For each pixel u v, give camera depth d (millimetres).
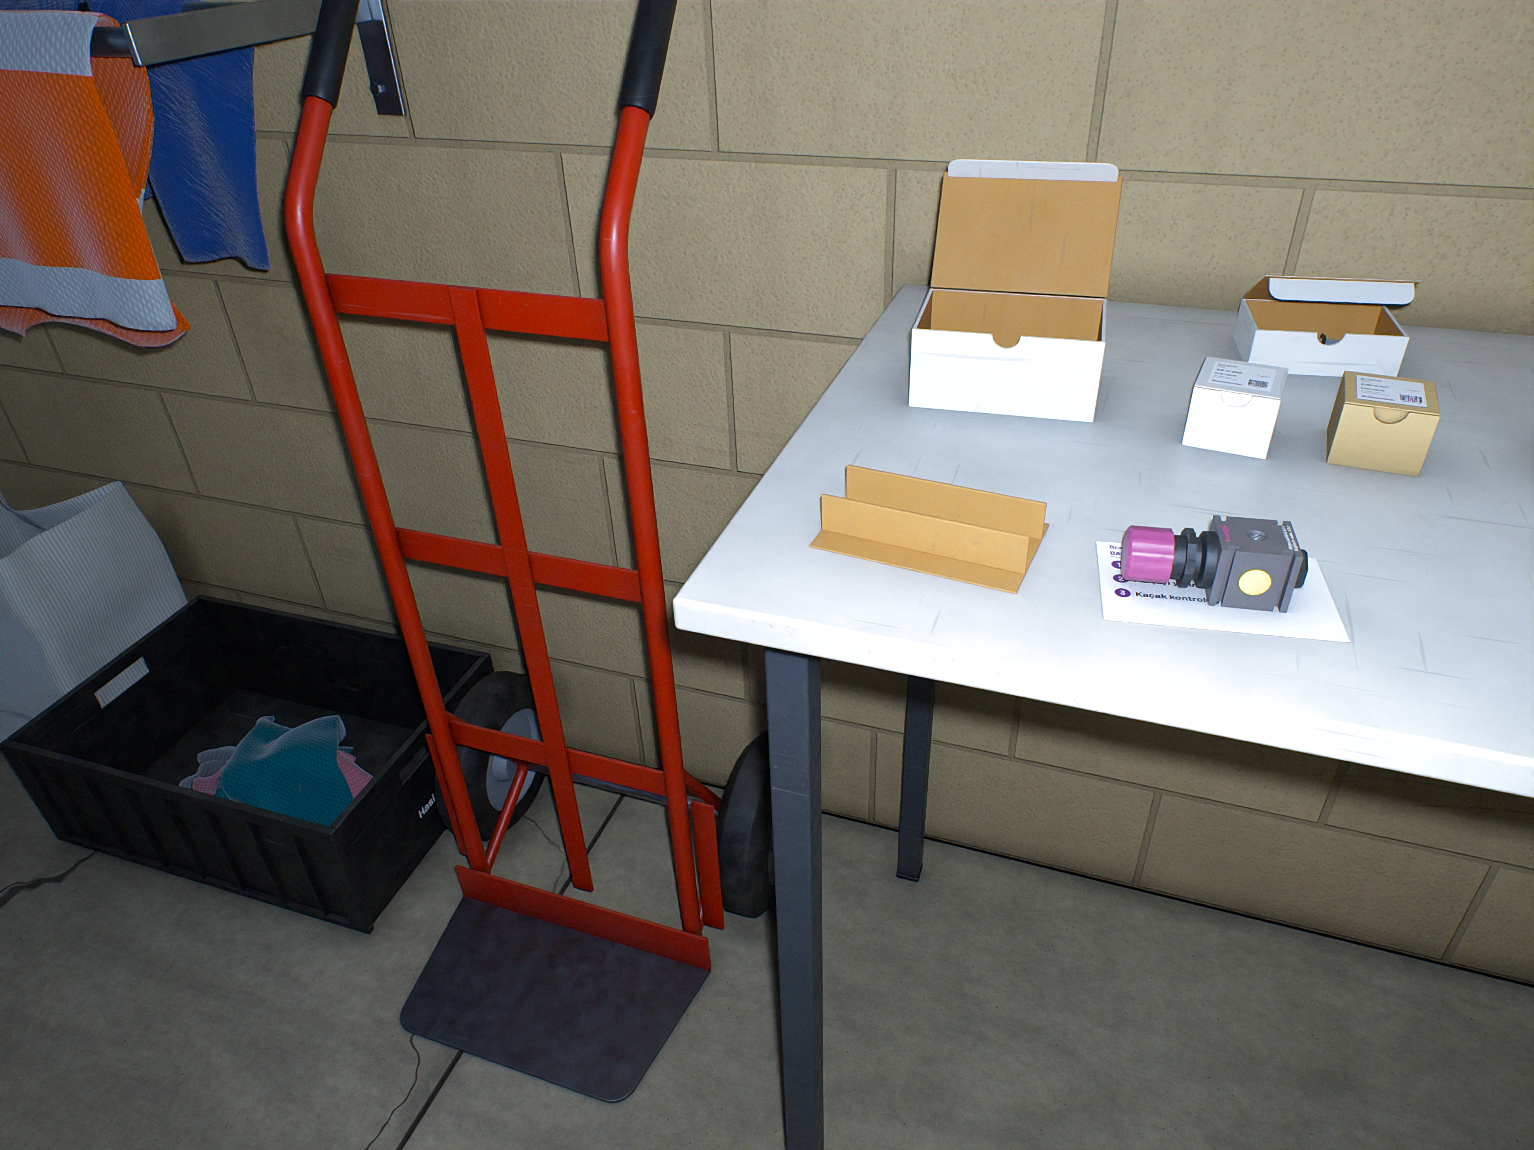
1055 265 884
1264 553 598
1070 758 1430
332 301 1043
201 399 1641
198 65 1137
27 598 1584
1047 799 1485
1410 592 630
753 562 683
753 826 1352
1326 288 861
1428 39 876
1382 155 931
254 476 1698
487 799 1539
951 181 902
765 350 1251
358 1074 1321
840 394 896
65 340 1676
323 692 1872
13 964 1476
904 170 1081
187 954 1480
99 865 1622
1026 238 889
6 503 1846
